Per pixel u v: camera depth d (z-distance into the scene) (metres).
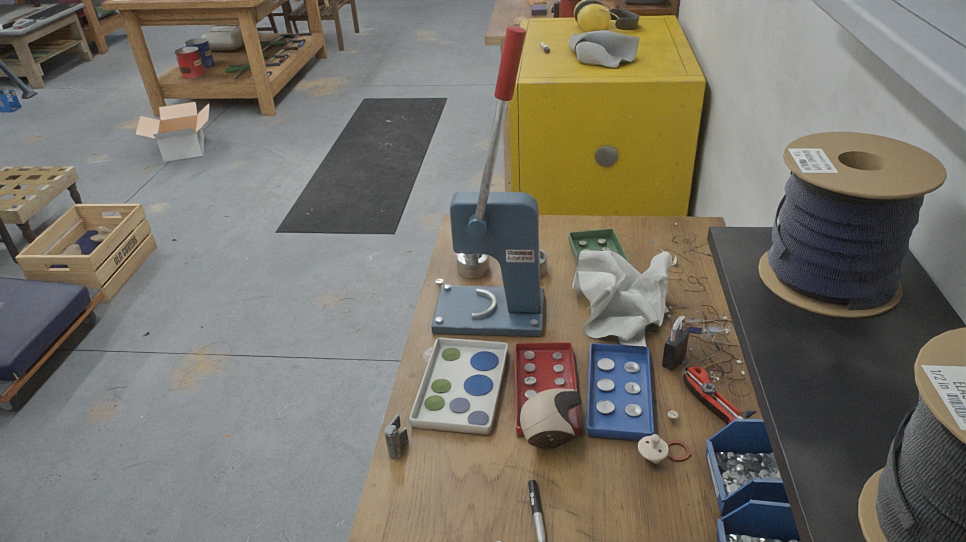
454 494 0.983
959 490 0.385
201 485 2.137
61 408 2.446
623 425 1.070
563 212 1.930
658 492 0.970
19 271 3.201
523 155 1.844
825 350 0.610
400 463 1.034
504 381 1.167
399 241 3.261
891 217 0.594
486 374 1.179
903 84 0.761
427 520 0.950
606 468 1.008
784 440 0.530
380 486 1.001
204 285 3.036
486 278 1.419
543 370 1.181
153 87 4.631
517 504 0.964
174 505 2.081
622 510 0.949
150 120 4.222
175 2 4.228
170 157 4.119
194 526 2.016
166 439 2.301
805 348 0.614
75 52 5.823
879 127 0.815
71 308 2.625
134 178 3.961
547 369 1.182
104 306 2.941
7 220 3.219
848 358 0.601
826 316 0.649
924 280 0.687
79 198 3.623
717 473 0.951
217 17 4.353
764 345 0.619
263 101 4.606
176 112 4.321
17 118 4.842
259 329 2.761
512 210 1.160
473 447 1.052
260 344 2.684
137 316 2.872
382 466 1.031
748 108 1.385
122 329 2.804
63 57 6.020
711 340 1.228
